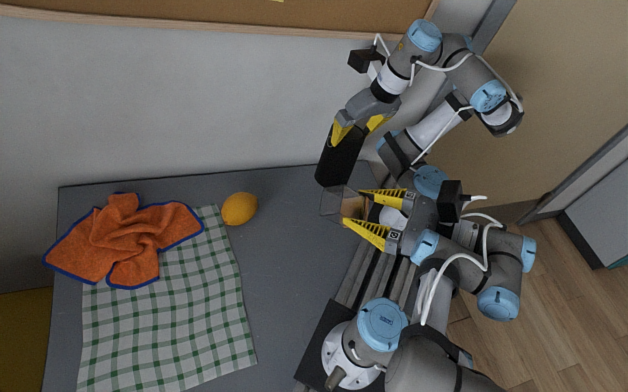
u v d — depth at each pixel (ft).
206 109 3.133
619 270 7.852
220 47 2.753
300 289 3.278
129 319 2.810
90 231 3.075
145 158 3.333
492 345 6.144
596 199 7.457
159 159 3.393
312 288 3.312
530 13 3.467
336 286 3.381
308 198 3.839
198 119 3.187
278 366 2.896
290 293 3.235
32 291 3.577
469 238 2.460
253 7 2.561
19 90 2.554
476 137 4.798
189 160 3.517
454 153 4.929
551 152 5.804
